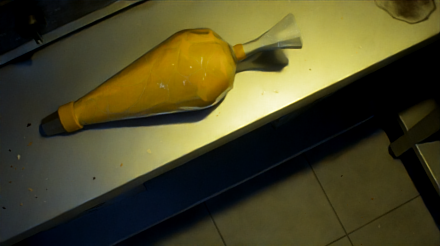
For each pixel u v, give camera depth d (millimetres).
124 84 641
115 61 710
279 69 712
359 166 1602
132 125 691
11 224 657
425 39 728
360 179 1593
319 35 725
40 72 705
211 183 1380
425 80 1458
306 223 1559
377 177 1595
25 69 705
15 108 693
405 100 1443
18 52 684
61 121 659
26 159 677
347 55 719
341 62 717
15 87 699
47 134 674
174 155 683
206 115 696
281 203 1572
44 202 665
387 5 738
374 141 1621
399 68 1464
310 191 1581
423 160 1408
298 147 1406
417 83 1455
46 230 1326
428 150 1411
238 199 1572
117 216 1355
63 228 1344
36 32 619
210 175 1385
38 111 692
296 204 1572
